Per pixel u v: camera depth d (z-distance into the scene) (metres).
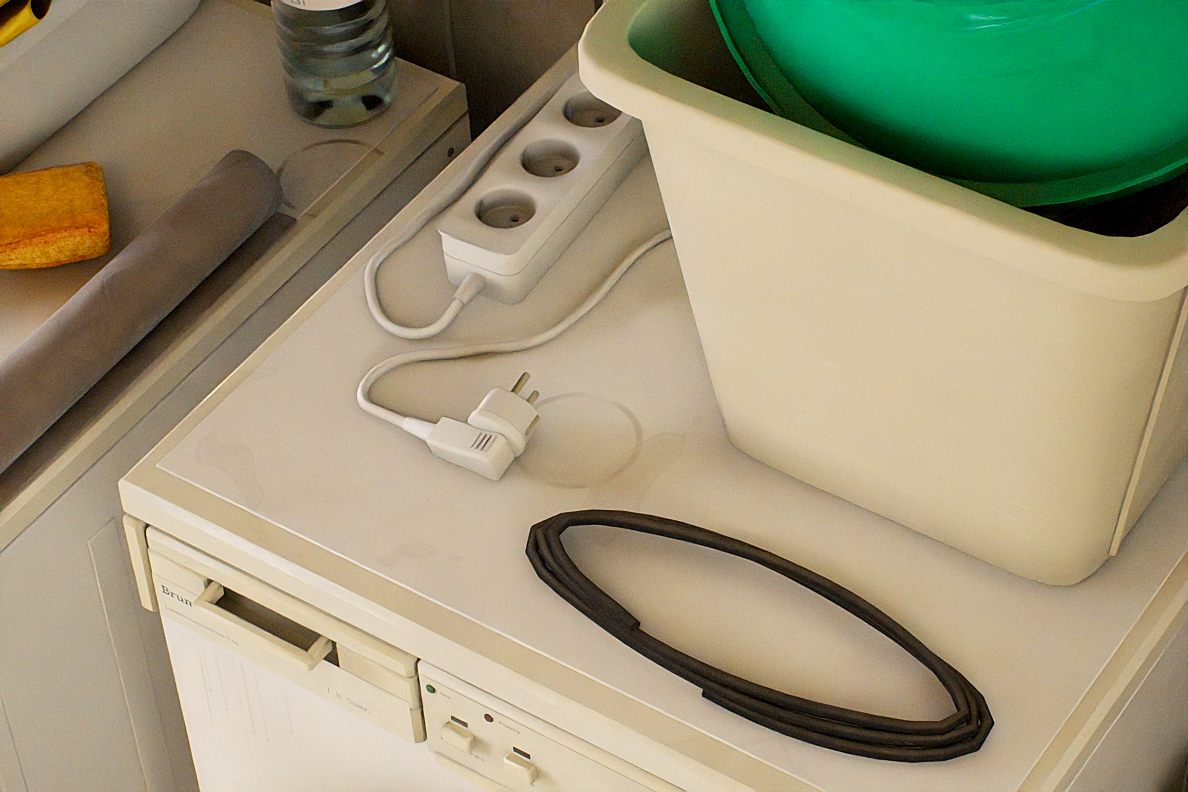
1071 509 1.730
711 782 1.718
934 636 1.778
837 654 1.772
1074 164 1.601
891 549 1.827
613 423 1.912
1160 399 1.689
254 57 2.374
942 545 1.828
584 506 1.863
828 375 1.762
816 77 1.641
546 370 1.948
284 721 1.991
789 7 1.620
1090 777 1.767
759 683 1.759
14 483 2.056
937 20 1.545
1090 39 1.535
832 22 1.589
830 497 1.859
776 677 1.762
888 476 1.803
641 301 1.989
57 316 2.100
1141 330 1.605
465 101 2.350
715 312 1.785
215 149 2.298
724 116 1.618
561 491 1.873
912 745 1.710
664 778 1.744
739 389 1.829
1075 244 1.535
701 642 1.783
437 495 1.875
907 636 1.753
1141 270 1.521
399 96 2.332
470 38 2.556
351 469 1.894
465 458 1.872
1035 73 1.552
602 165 2.031
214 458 1.906
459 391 1.938
